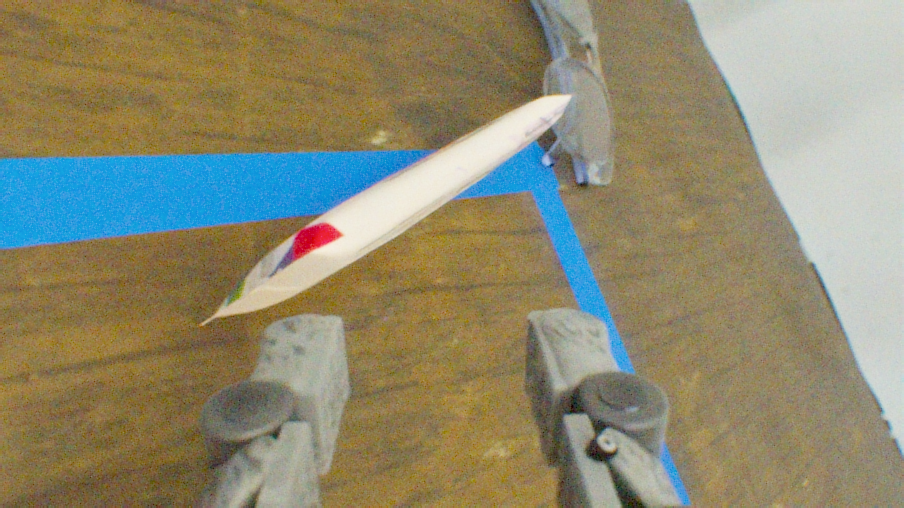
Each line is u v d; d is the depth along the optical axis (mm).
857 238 510
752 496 312
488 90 286
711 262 385
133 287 148
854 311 516
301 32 218
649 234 342
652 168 378
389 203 154
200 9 192
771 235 483
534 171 286
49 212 142
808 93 519
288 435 88
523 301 246
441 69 267
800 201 525
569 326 110
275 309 172
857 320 515
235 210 174
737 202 458
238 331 162
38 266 136
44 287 136
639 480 80
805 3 509
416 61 257
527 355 118
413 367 197
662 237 352
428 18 275
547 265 266
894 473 472
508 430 215
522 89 307
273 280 142
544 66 332
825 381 444
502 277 243
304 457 88
